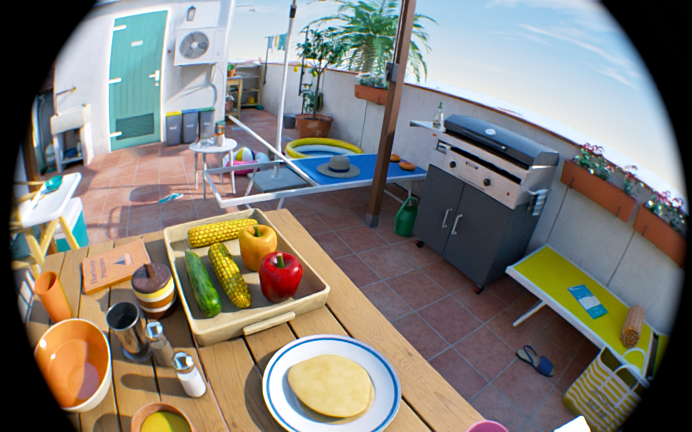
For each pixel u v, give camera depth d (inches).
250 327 19.27
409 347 21.03
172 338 18.09
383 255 83.06
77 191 89.51
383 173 86.82
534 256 67.68
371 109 132.39
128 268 22.24
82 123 100.84
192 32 117.05
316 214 97.63
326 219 95.73
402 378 18.58
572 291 56.31
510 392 47.15
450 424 15.47
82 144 106.90
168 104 140.49
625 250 53.69
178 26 118.69
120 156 126.29
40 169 104.23
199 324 19.50
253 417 14.62
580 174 58.02
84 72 97.44
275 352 19.16
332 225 93.10
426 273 78.40
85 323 13.97
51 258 20.45
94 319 16.94
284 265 22.19
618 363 36.02
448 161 70.01
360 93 125.10
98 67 102.05
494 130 62.36
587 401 37.23
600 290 57.44
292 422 14.32
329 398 15.63
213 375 16.50
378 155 85.28
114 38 99.08
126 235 72.48
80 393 11.14
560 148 67.15
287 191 78.86
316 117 158.70
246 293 21.42
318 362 18.21
